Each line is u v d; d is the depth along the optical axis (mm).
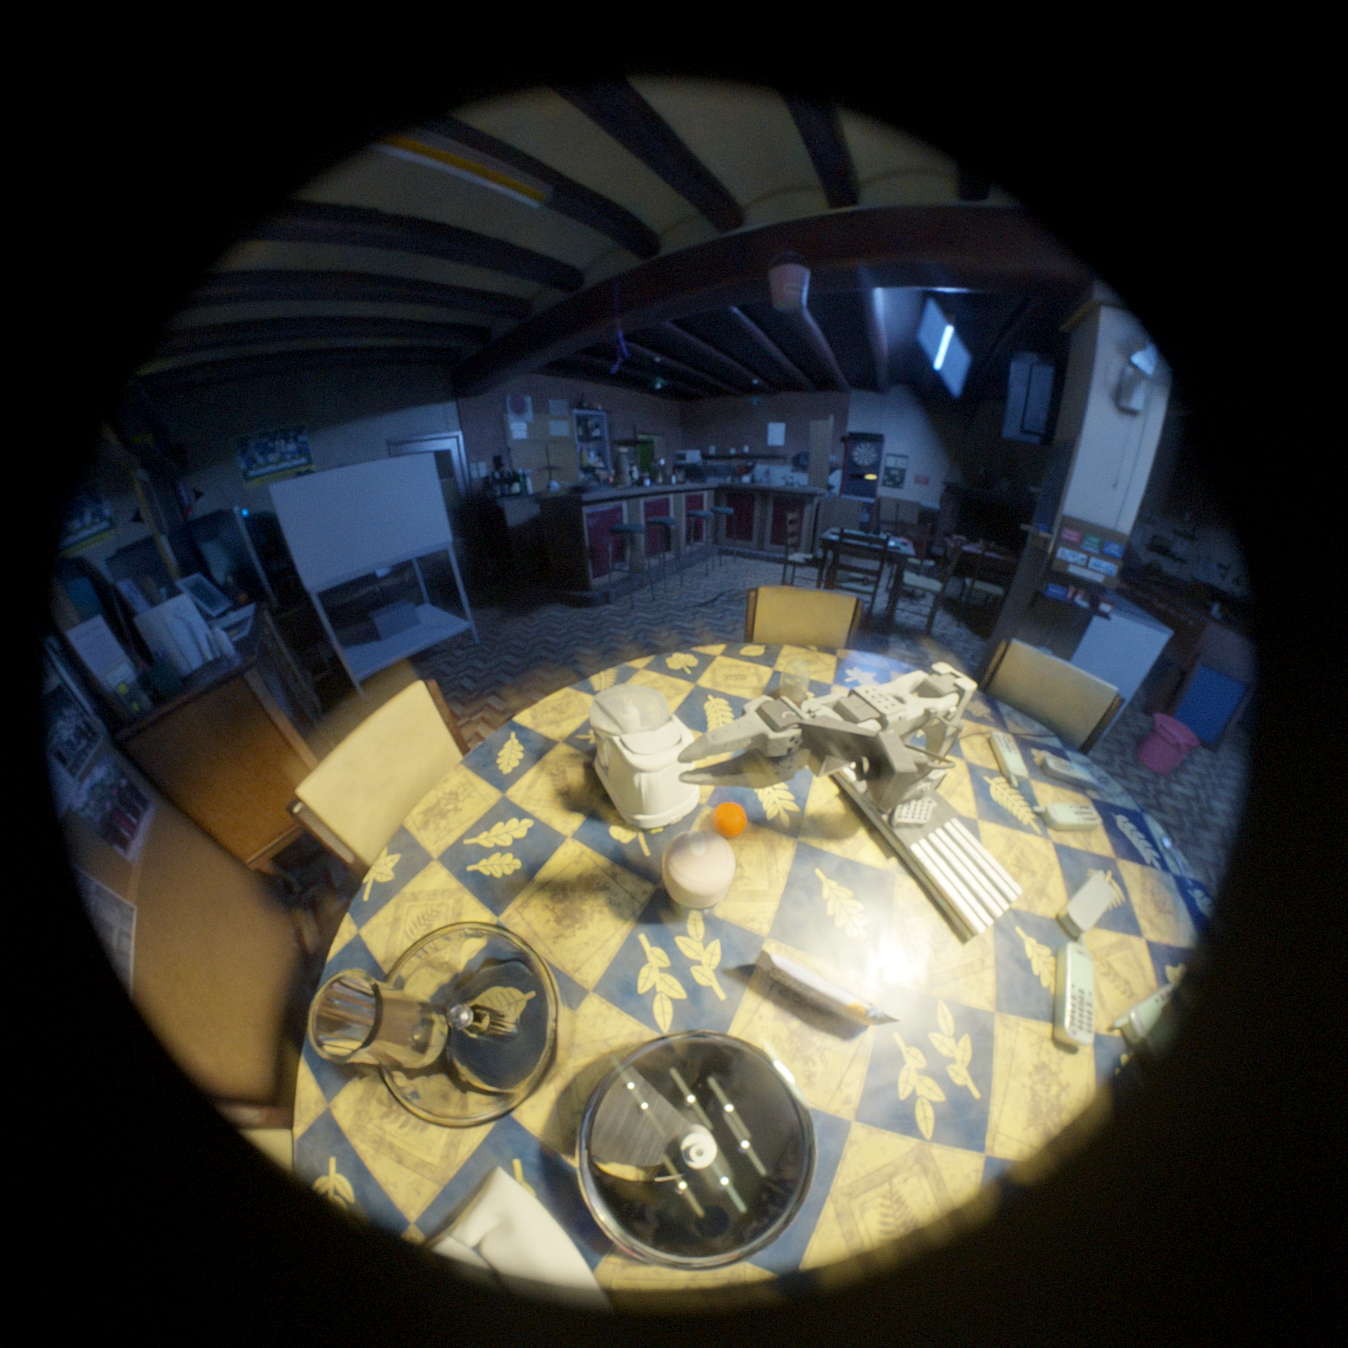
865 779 188
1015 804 437
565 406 4162
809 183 780
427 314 1816
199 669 661
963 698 286
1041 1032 174
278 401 1718
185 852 522
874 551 2403
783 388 4891
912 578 2609
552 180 751
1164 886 221
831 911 364
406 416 2711
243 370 1287
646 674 855
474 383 2760
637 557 3821
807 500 4052
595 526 3156
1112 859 297
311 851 1116
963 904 308
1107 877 280
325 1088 170
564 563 3519
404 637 2484
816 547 4441
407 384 2560
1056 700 561
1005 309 1265
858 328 2362
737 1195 121
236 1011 358
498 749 646
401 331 1781
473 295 1643
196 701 602
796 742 228
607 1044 260
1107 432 714
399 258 1101
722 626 2837
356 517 1668
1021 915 292
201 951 381
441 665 2507
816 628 937
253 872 813
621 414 5026
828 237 941
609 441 5062
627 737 453
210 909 497
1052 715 574
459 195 781
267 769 821
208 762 650
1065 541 1050
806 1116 164
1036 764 498
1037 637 1345
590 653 2532
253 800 787
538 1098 211
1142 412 556
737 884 411
